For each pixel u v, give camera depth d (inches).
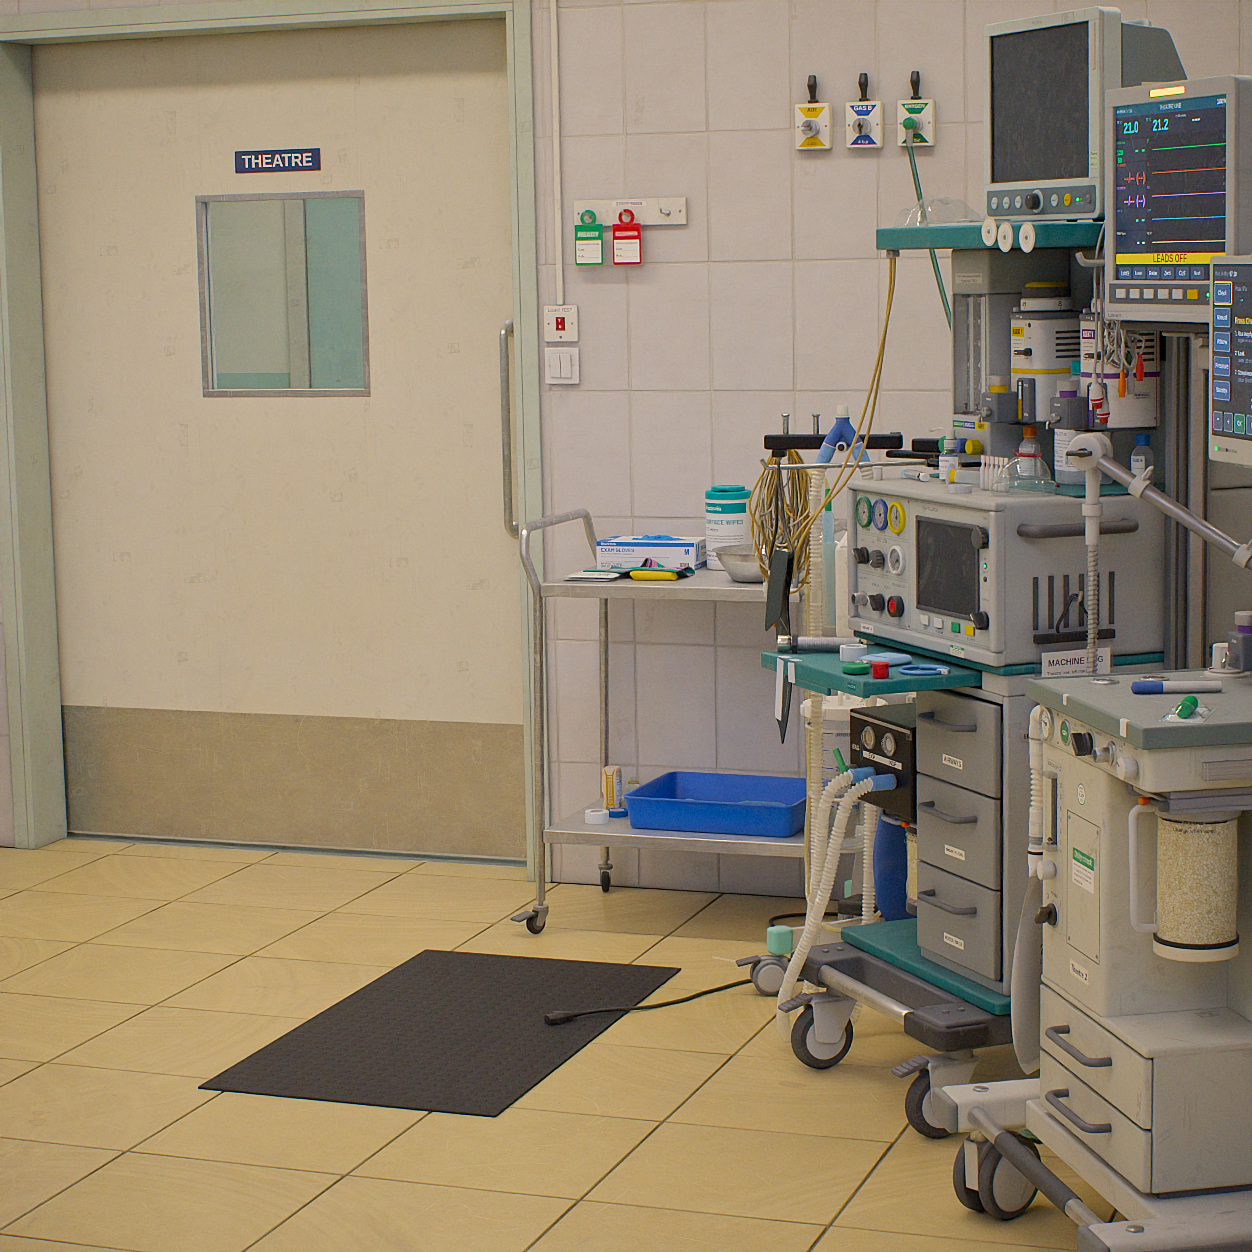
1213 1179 147.12
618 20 247.36
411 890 258.86
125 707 282.03
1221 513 183.61
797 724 250.73
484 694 267.98
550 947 236.38
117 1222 169.86
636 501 253.07
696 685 253.53
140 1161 181.47
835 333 244.45
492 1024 212.09
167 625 279.02
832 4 240.47
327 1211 171.25
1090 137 179.11
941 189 239.42
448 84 260.57
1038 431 195.83
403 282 264.95
